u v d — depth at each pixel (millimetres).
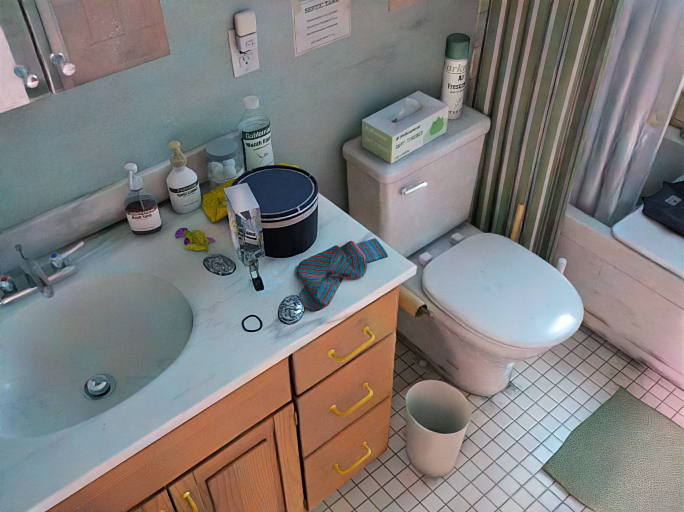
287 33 1559
